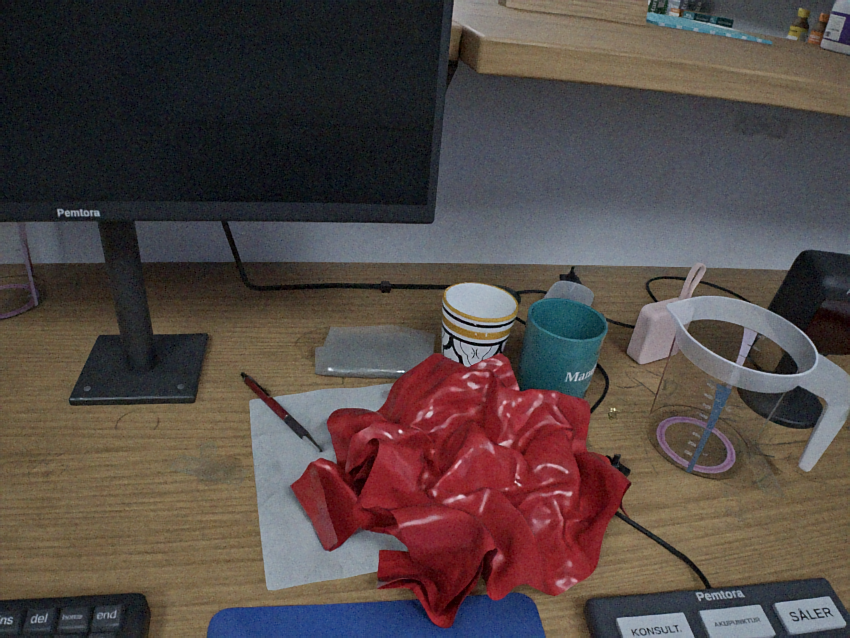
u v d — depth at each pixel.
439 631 0.403
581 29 0.595
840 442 0.616
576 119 0.787
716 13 2.353
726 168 0.864
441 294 0.797
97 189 0.421
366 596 0.425
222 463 0.516
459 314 0.587
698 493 0.538
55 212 0.424
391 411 0.574
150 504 0.471
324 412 0.579
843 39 0.952
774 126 0.837
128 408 0.560
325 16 0.396
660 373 0.694
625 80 0.486
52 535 0.435
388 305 0.761
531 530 0.445
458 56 0.512
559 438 0.511
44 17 0.363
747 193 0.894
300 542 0.455
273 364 0.639
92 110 0.396
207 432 0.545
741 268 0.971
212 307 0.719
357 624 0.402
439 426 0.553
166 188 0.431
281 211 0.455
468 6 0.692
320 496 0.447
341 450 0.519
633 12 0.774
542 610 0.428
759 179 0.884
